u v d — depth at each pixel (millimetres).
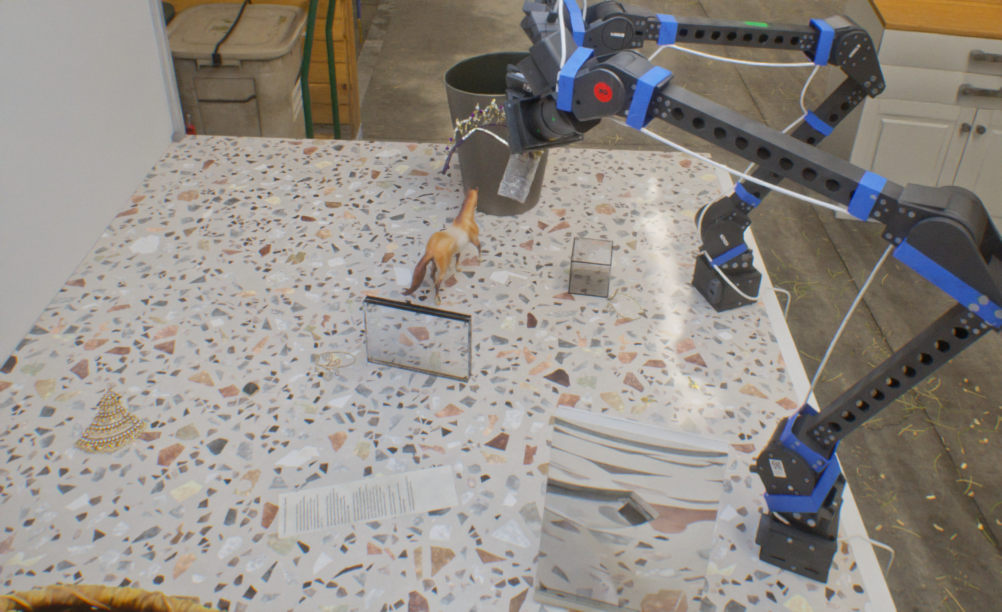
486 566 1117
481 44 4582
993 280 839
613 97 989
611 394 1394
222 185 1874
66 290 1547
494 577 1105
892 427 2367
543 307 1574
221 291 1566
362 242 1719
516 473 1248
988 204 3159
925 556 2020
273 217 1779
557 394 1388
